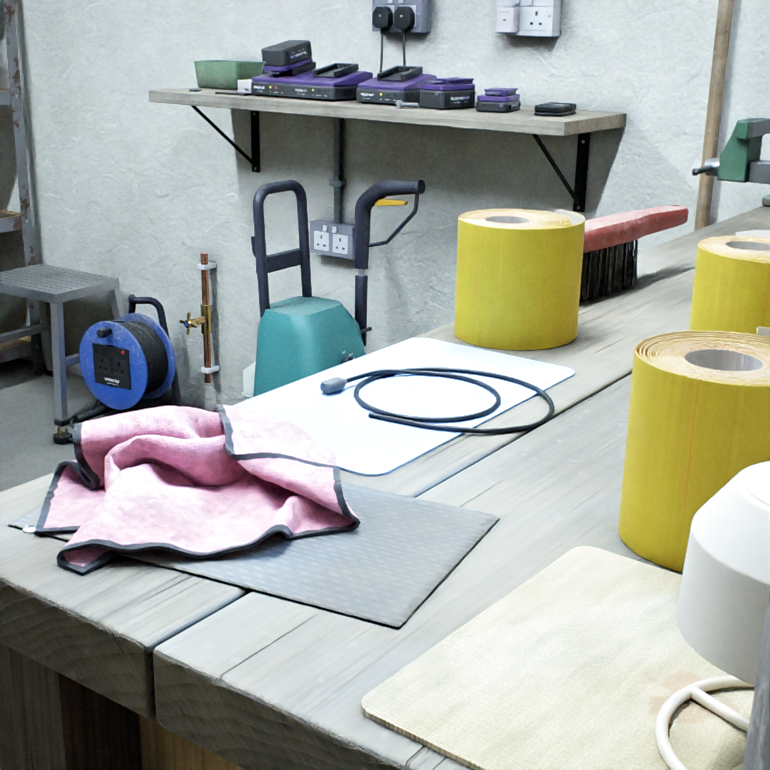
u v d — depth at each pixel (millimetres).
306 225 2765
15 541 657
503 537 673
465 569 633
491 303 1042
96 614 579
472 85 2507
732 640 422
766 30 2262
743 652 419
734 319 918
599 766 464
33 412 3491
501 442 825
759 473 449
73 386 3738
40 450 3192
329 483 675
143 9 3254
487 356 1024
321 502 670
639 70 2436
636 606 591
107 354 3322
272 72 2738
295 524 665
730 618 422
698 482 614
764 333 703
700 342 666
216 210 3279
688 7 2342
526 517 701
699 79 2365
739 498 433
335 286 3086
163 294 3501
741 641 419
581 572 626
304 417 861
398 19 2683
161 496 668
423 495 730
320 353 2631
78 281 3457
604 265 1249
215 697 529
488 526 682
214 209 3283
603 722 493
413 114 2447
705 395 599
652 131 2452
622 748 476
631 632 566
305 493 676
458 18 2662
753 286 902
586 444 822
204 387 3495
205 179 3275
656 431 625
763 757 116
